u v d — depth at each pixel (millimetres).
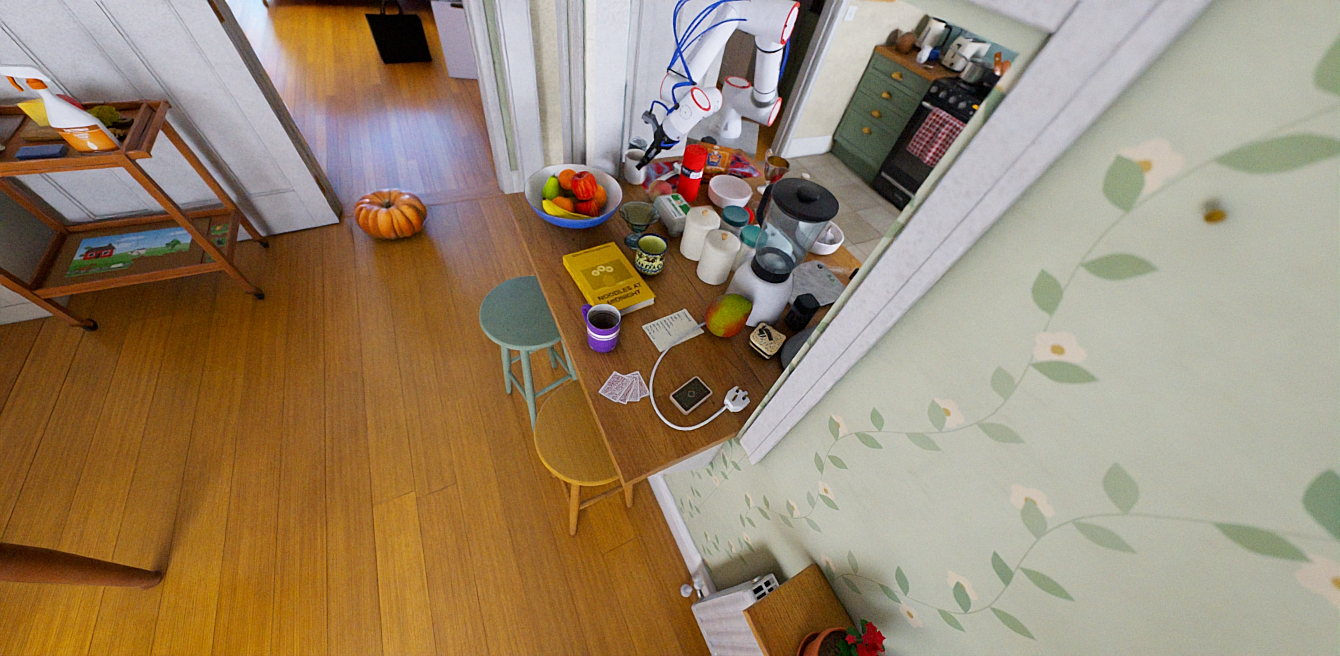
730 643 1050
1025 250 341
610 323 976
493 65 2125
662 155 2937
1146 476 311
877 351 502
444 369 1847
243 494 1428
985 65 2778
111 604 1205
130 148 1380
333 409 1659
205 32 1556
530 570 1418
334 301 1984
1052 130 293
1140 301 289
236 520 1378
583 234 1213
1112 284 299
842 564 684
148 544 1303
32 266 1665
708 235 1095
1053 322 337
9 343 1625
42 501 1330
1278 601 269
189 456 1475
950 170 362
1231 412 265
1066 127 286
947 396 437
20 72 1166
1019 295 353
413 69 3635
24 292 1488
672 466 910
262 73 1794
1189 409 282
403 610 1299
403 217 2188
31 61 1402
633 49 2275
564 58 1200
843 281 1264
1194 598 306
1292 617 266
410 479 1540
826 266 1298
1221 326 260
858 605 675
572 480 1024
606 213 1230
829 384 569
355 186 2534
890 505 552
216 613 1228
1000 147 324
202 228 1835
